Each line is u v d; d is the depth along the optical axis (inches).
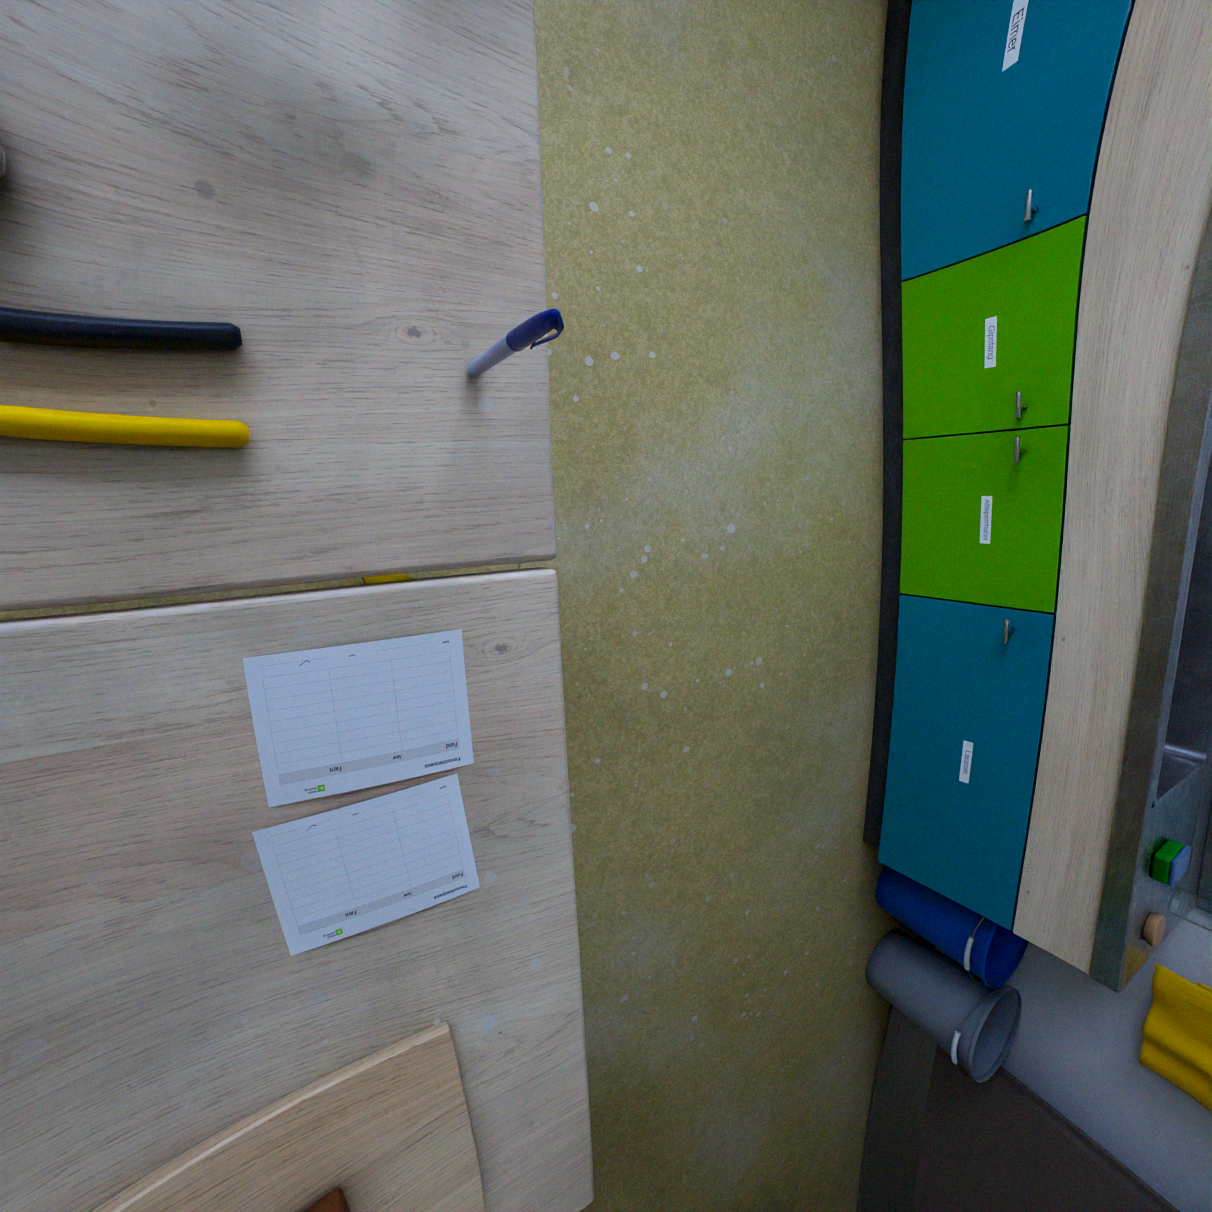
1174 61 37.60
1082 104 41.07
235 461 13.57
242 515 13.83
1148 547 40.55
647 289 45.00
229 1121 15.41
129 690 13.03
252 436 13.69
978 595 52.57
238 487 13.69
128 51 11.65
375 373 14.94
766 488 53.92
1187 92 37.15
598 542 45.92
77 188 11.46
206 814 14.20
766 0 46.94
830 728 63.40
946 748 56.99
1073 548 44.92
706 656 52.90
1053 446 45.21
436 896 17.70
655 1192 60.84
